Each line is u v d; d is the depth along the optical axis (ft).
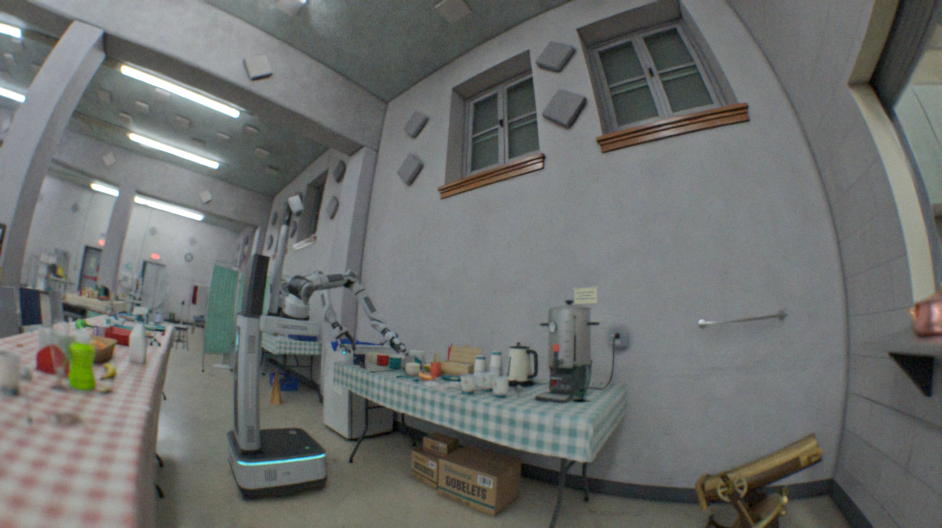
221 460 4.283
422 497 4.733
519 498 4.765
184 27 5.897
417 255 9.546
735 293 4.077
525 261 7.063
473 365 6.013
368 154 12.396
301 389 11.889
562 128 7.128
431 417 4.422
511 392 4.602
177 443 4.136
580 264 6.186
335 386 7.851
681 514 3.245
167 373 8.557
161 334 4.959
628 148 5.931
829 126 2.426
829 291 2.826
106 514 0.368
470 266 8.086
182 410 5.893
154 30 5.013
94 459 0.600
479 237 8.103
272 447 4.281
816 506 1.650
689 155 5.023
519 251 7.225
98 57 3.928
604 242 5.940
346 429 7.160
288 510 3.467
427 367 6.460
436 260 8.952
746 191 4.176
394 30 9.375
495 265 7.582
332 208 14.137
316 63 10.444
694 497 3.487
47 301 10.414
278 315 5.386
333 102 11.102
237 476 3.419
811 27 1.876
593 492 4.704
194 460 3.834
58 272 13.021
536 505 4.462
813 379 2.722
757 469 2.238
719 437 3.613
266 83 8.737
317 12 8.155
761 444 3.047
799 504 1.969
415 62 11.024
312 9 7.986
